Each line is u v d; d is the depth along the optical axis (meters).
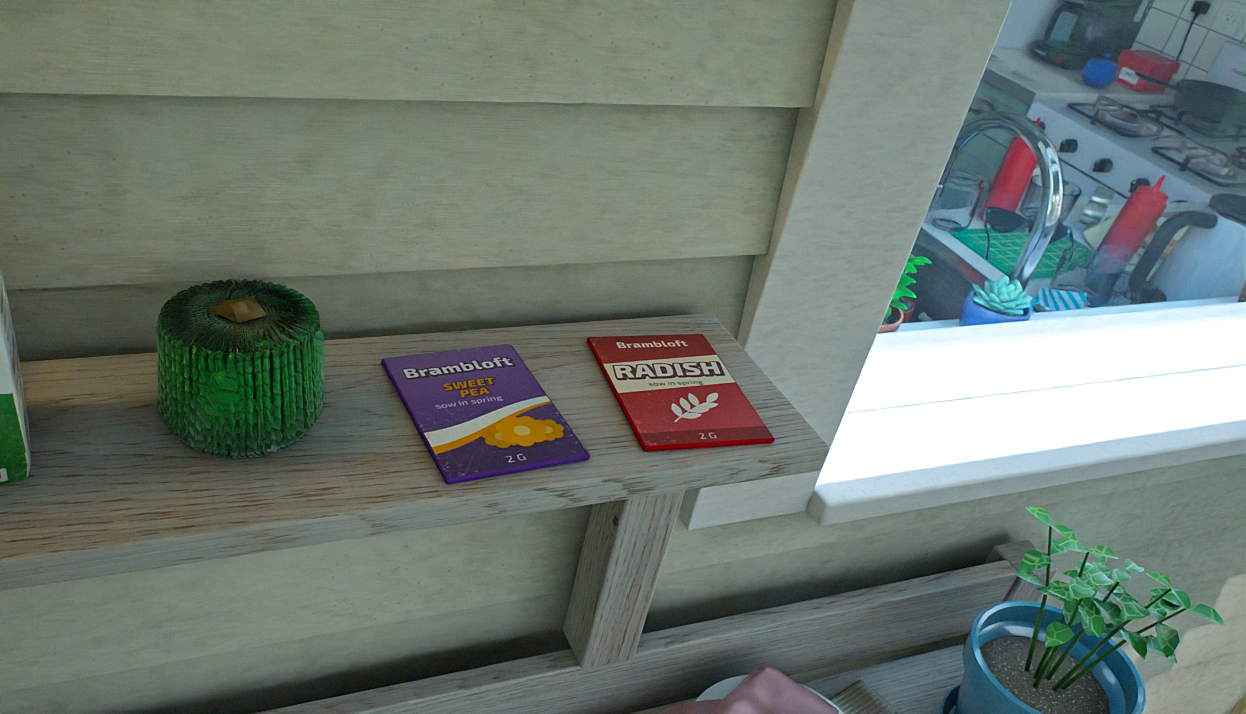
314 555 0.723
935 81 0.644
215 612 0.715
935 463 0.923
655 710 1.007
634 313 0.692
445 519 0.504
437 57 0.529
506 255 0.617
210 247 0.546
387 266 0.591
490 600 0.810
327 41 0.505
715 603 0.940
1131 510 1.135
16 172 0.493
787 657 0.937
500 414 0.553
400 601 0.775
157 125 0.507
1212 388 1.124
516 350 0.615
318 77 0.511
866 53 0.612
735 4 0.578
